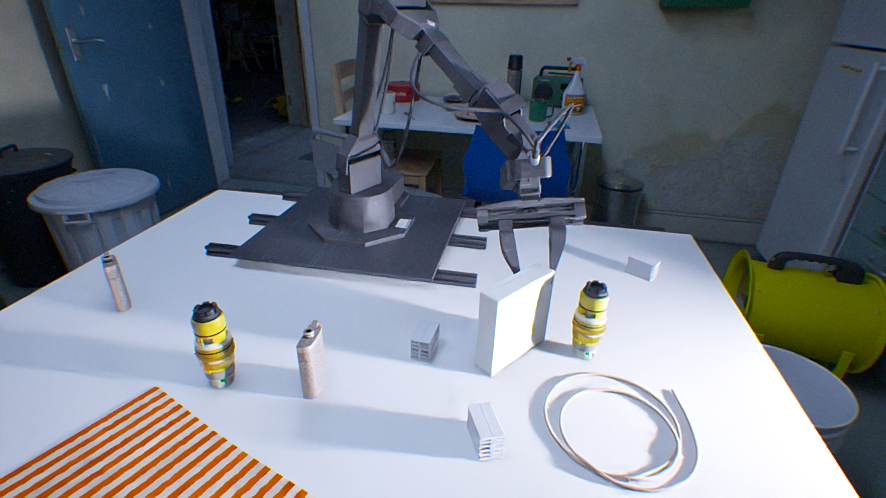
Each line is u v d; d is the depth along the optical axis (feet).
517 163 1.932
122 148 8.703
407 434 1.772
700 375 2.085
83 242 6.135
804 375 4.238
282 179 11.900
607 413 1.880
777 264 5.459
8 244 6.840
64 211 5.818
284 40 15.926
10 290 7.175
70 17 7.506
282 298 2.575
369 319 2.416
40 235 6.934
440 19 8.541
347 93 7.932
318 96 9.707
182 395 1.929
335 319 2.411
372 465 1.650
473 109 2.167
